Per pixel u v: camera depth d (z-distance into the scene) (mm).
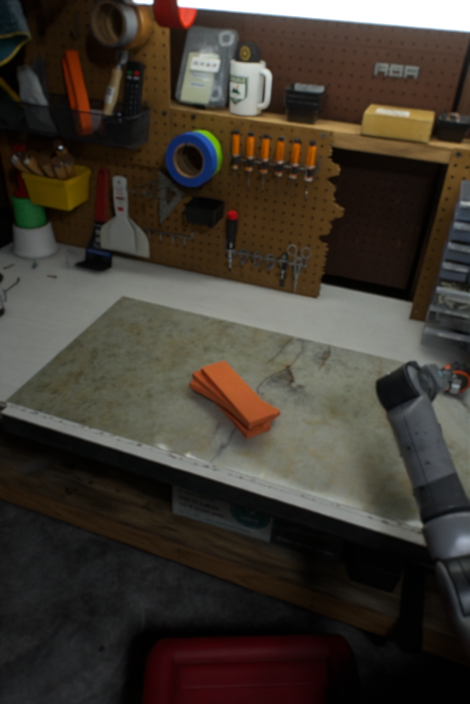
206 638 1215
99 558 1874
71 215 1691
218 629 1696
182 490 1604
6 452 1844
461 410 1189
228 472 1012
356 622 1519
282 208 1451
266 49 1378
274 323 1438
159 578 1825
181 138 1357
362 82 1344
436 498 767
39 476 1768
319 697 1145
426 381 914
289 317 1467
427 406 848
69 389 1179
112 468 1811
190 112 1403
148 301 1497
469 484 1017
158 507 1692
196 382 1180
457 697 1572
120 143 1402
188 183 1404
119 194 1502
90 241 1642
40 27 1414
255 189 1450
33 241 1642
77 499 1701
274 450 1063
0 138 1642
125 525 1654
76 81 1372
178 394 1184
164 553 1663
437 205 1437
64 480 1760
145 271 1638
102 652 1623
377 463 1049
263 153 1366
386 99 1345
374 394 1218
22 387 1177
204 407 1154
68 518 1744
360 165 1445
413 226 1480
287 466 1031
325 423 1133
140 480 1776
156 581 1815
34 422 1093
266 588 1579
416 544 910
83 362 1259
